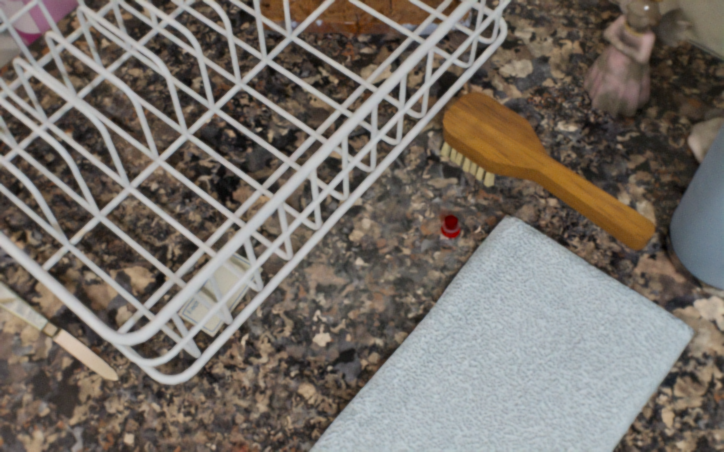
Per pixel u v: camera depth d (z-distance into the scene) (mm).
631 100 628
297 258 574
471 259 588
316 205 540
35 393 564
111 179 643
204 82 617
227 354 570
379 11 694
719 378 542
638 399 532
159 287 597
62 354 577
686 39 581
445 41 690
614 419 527
